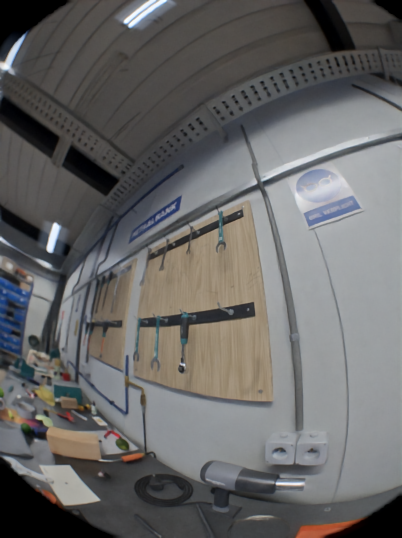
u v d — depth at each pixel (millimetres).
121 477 178
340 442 189
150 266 881
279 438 257
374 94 451
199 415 420
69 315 1959
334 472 136
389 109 391
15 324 1717
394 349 229
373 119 446
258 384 370
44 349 2344
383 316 279
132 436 498
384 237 337
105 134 1598
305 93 827
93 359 972
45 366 1060
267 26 603
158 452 400
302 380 331
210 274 617
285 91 779
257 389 365
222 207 762
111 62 595
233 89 799
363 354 274
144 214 1308
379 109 431
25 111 711
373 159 413
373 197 386
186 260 725
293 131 713
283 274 459
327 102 662
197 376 473
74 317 1694
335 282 386
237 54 955
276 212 583
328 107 641
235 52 934
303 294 426
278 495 150
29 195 1980
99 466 188
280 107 899
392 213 335
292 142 683
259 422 327
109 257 1462
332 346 328
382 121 412
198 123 1018
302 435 246
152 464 304
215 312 535
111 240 1600
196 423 409
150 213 1235
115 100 1225
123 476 187
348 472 113
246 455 284
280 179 633
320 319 374
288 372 360
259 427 319
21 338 1735
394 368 209
